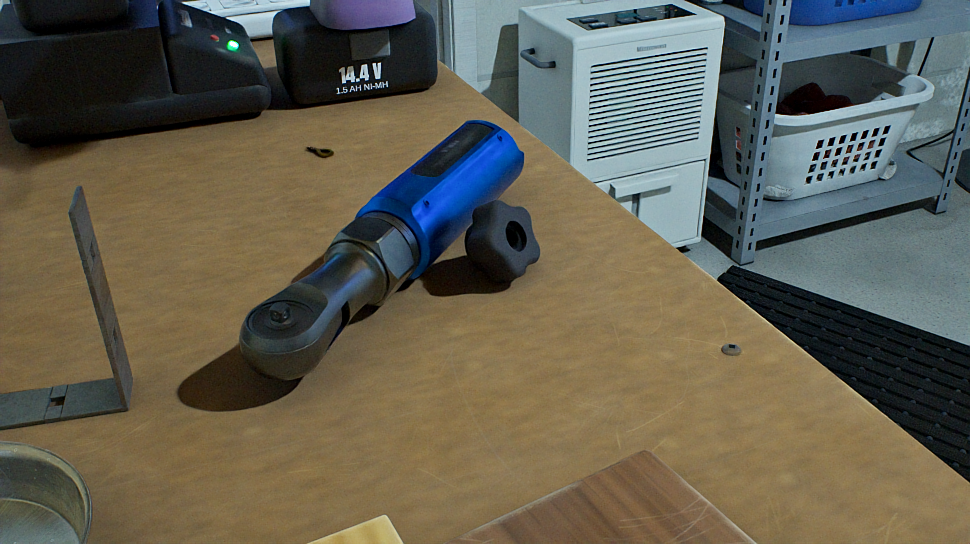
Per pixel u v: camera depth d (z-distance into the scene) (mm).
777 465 335
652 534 284
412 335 411
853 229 2318
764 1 2061
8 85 575
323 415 364
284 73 648
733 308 425
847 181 2282
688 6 1985
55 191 547
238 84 624
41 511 311
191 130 626
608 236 486
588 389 375
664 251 471
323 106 660
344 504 323
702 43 1924
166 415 366
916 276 2119
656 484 303
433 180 448
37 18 565
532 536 285
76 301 441
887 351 1856
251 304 435
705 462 337
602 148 1948
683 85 2022
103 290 353
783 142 2125
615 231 490
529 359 394
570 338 407
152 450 348
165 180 557
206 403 372
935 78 2715
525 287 444
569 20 1904
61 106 592
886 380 1770
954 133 2307
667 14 1929
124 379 368
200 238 493
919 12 2103
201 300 439
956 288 2071
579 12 1958
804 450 341
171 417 365
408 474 335
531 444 348
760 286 2072
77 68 584
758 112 1985
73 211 323
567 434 352
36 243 492
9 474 313
